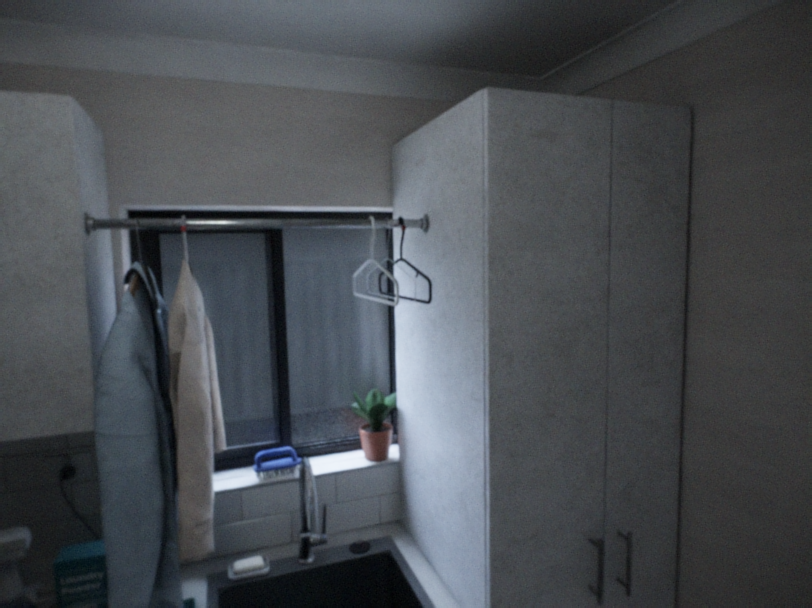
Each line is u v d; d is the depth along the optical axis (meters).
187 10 1.235
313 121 1.605
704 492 1.336
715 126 1.251
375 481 1.773
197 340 1.040
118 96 1.421
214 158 1.518
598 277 1.242
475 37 1.426
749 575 1.232
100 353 1.234
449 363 1.354
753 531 1.216
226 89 1.512
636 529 1.355
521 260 1.165
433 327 1.442
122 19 1.274
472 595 1.299
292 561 1.581
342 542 1.684
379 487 1.780
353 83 1.625
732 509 1.264
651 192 1.274
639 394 1.318
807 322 1.080
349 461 1.803
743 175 1.192
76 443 1.453
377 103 1.669
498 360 1.167
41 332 1.118
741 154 1.194
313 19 1.296
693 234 1.325
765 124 1.139
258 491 1.639
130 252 1.592
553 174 1.174
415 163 1.502
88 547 1.381
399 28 1.359
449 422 1.375
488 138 1.110
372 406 1.722
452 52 1.530
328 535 1.727
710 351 1.297
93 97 1.401
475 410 1.228
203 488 1.026
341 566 1.580
